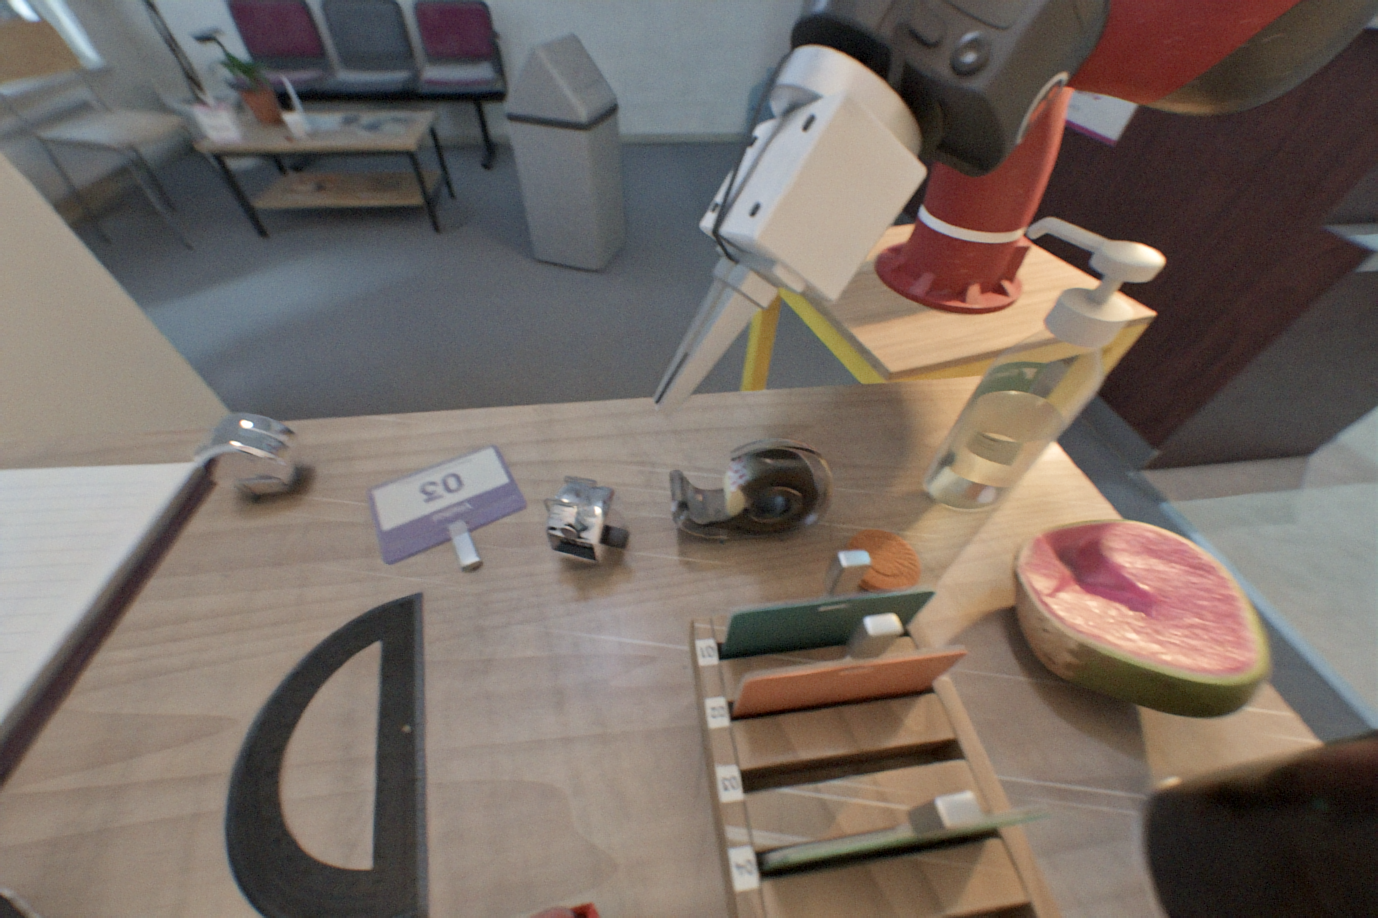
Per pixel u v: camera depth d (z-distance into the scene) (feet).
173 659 0.866
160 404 4.585
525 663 0.878
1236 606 0.776
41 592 0.902
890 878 0.593
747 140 0.728
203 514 1.069
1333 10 1.112
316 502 1.099
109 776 0.750
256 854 0.689
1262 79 1.243
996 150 0.634
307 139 7.684
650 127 12.265
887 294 2.321
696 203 10.028
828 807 0.638
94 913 0.649
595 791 0.754
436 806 0.736
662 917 0.662
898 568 0.977
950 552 1.058
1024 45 0.535
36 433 3.616
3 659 0.822
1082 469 5.402
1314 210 3.851
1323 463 5.567
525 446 1.230
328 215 9.171
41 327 3.691
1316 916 0.508
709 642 0.777
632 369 6.356
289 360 6.285
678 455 1.224
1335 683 3.923
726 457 1.224
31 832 0.703
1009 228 2.068
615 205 7.877
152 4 8.848
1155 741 0.822
